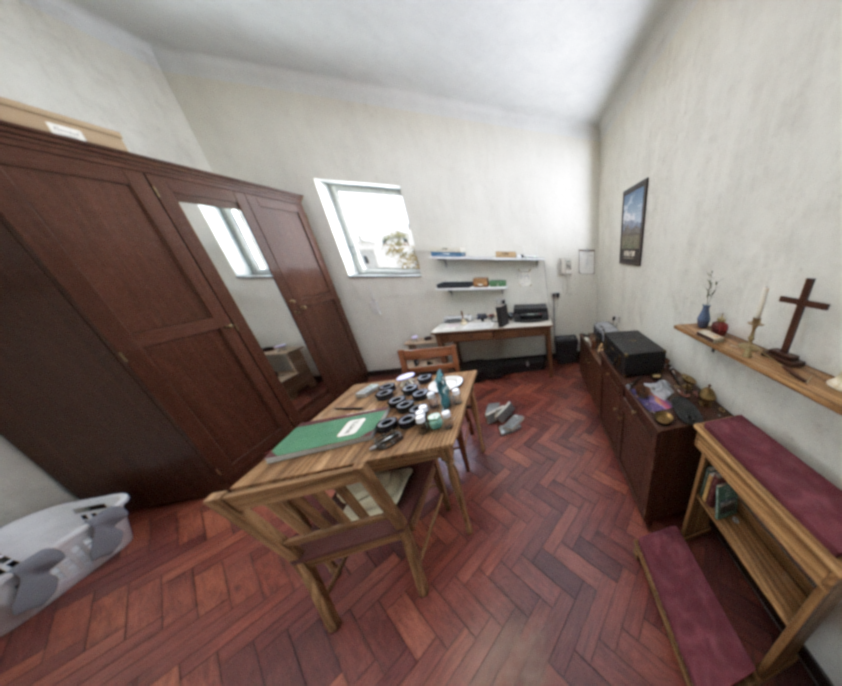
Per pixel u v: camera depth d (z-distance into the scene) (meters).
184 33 1.581
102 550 1.136
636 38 1.539
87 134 1.162
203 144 1.925
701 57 1.188
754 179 0.973
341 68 1.859
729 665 0.824
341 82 1.997
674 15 1.348
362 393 1.325
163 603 1.047
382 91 2.087
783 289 0.898
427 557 1.224
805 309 0.831
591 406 2.453
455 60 1.754
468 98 2.192
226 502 0.673
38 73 1.291
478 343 3.153
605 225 2.777
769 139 0.902
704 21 1.152
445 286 2.570
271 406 1.758
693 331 1.172
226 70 1.827
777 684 0.885
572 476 1.684
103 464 1.268
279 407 1.812
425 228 2.539
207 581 1.118
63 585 1.068
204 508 1.425
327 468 0.902
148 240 1.254
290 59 1.781
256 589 1.096
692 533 1.314
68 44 1.386
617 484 1.634
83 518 1.306
